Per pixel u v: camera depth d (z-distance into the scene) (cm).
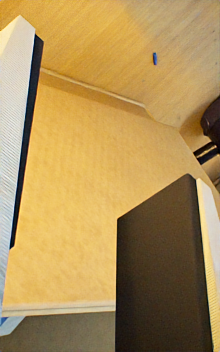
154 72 45.3
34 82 8.4
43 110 33.6
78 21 38.1
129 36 41.3
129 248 10.2
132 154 37.8
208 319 8.6
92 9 38.0
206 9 43.1
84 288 26.8
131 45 42.0
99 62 41.7
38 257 25.9
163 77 46.3
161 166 39.6
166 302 9.1
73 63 40.6
